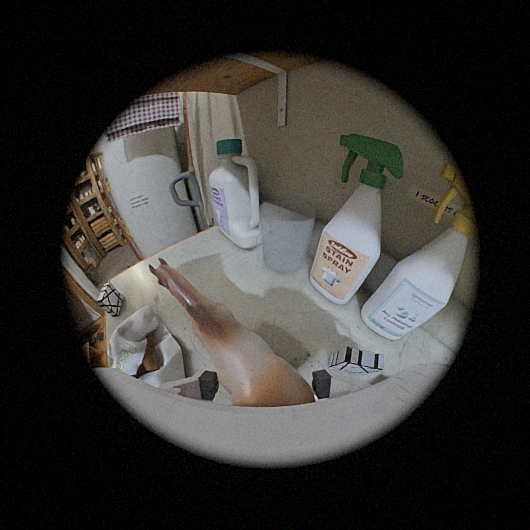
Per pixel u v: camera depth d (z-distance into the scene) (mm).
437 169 89
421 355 135
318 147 214
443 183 91
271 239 406
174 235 820
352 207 156
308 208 308
